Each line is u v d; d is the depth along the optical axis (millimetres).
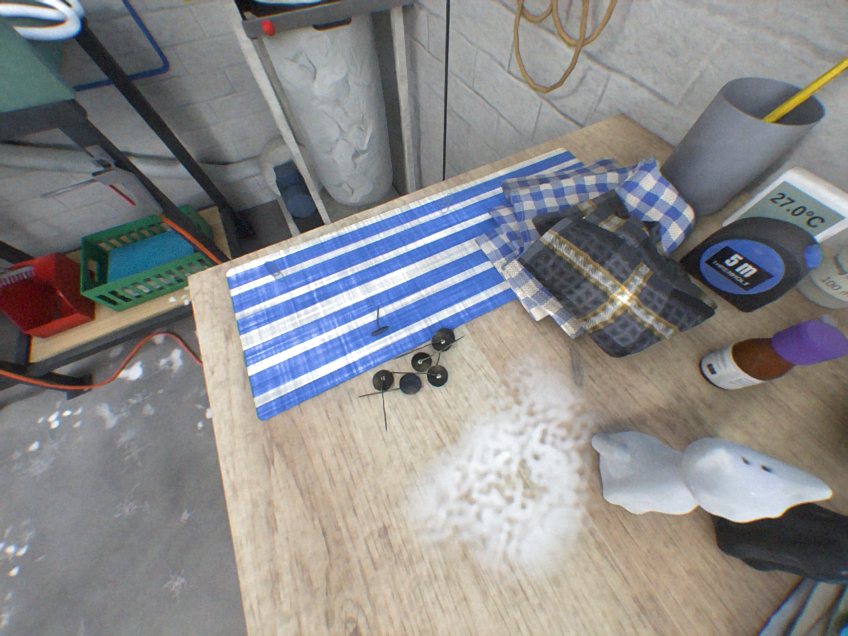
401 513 202
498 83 637
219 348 259
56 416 1090
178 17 983
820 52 273
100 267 1072
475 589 183
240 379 246
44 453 1032
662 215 285
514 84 600
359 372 246
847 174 288
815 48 274
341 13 696
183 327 1257
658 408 234
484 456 218
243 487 209
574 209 275
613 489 195
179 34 1012
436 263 299
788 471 119
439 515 200
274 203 1609
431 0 718
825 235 259
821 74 277
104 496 971
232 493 208
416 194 350
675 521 199
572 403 236
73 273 1057
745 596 182
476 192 348
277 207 1594
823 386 242
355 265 298
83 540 917
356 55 823
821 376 245
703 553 191
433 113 940
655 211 286
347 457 218
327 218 1164
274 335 262
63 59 942
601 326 236
